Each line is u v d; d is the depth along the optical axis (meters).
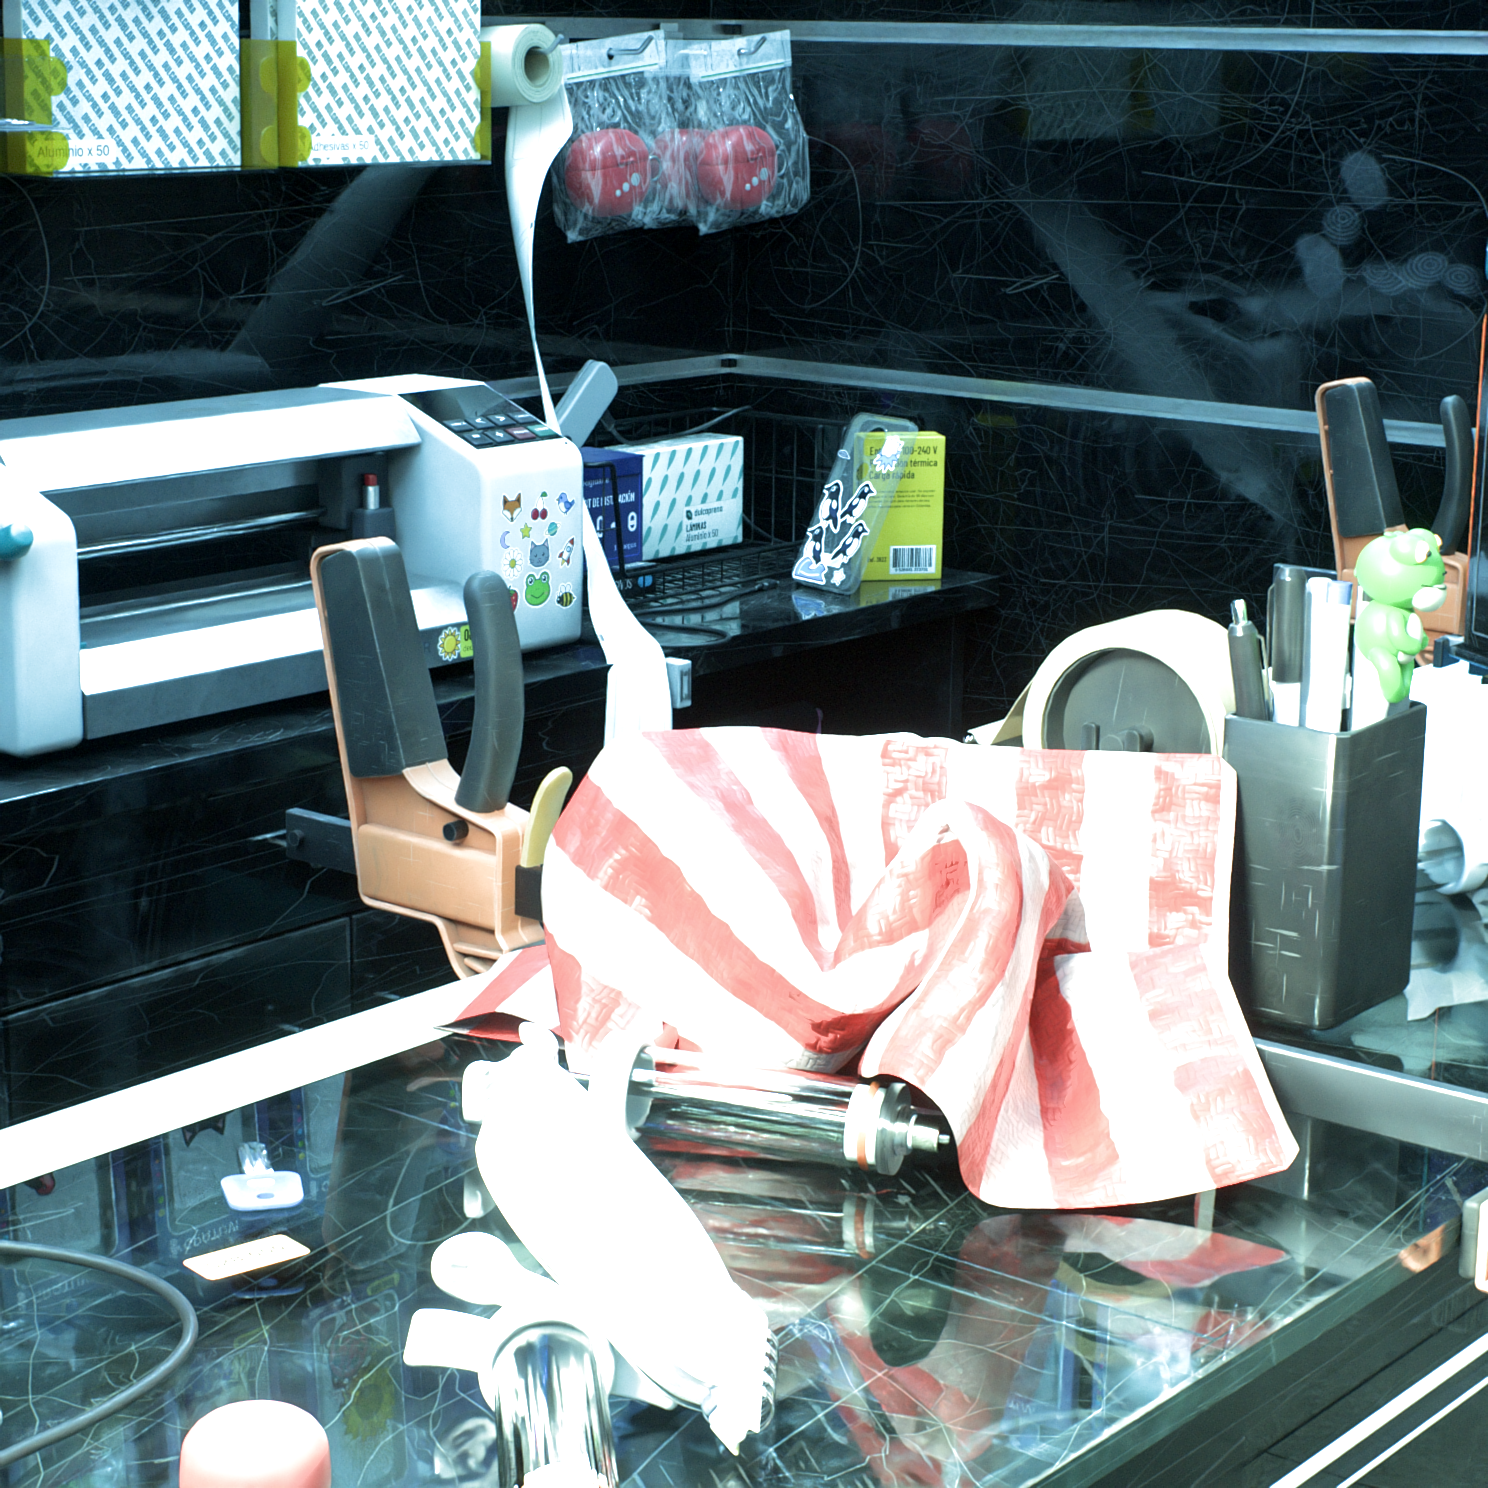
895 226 2.620
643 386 2.671
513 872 1.123
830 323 2.680
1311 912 1.045
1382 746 1.050
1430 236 2.316
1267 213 2.398
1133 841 1.052
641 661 2.249
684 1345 0.729
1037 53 2.503
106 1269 0.836
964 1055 0.876
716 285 2.727
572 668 2.210
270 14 2.242
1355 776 1.037
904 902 0.926
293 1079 0.992
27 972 1.870
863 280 2.651
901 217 2.615
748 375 2.747
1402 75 2.308
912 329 2.627
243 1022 2.018
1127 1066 0.931
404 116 2.326
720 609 2.439
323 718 2.041
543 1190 0.718
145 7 2.150
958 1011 0.879
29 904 1.863
